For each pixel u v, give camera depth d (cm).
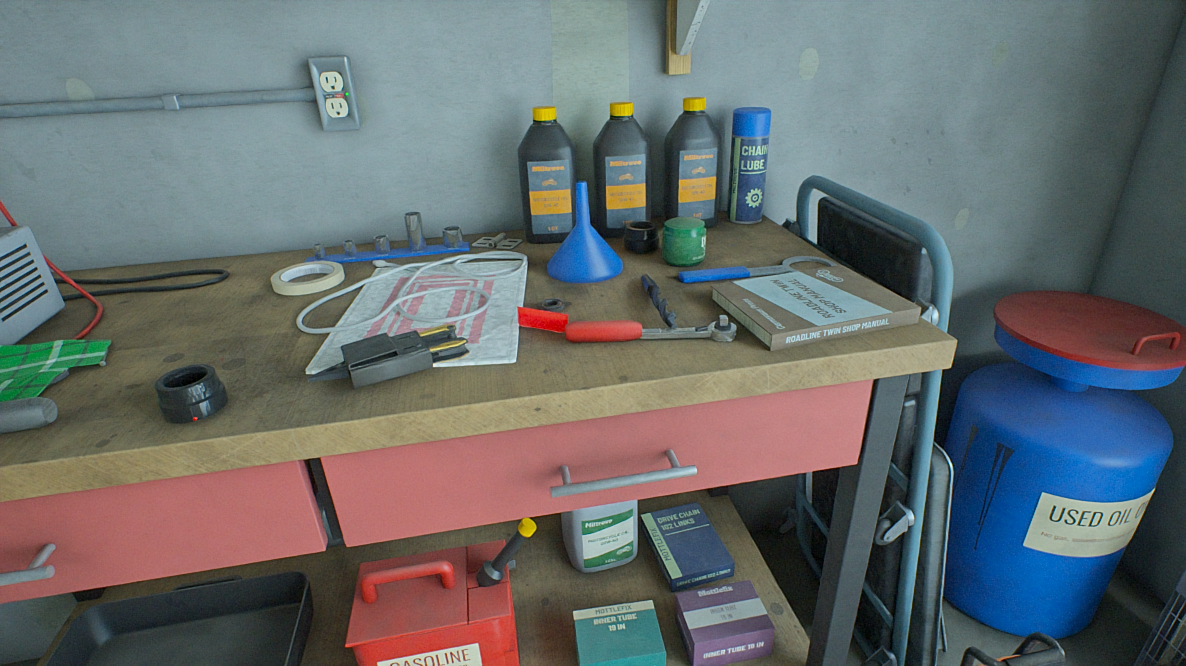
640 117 115.4
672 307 85.8
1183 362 109.3
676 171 110.2
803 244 106.6
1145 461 115.8
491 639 103.6
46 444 62.2
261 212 110.1
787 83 117.9
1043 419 123.3
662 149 118.8
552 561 136.9
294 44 100.0
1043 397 127.1
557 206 108.3
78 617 118.0
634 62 111.0
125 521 65.5
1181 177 131.1
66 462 60.2
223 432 63.0
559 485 70.1
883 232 96.3
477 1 102.2
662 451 75.2
